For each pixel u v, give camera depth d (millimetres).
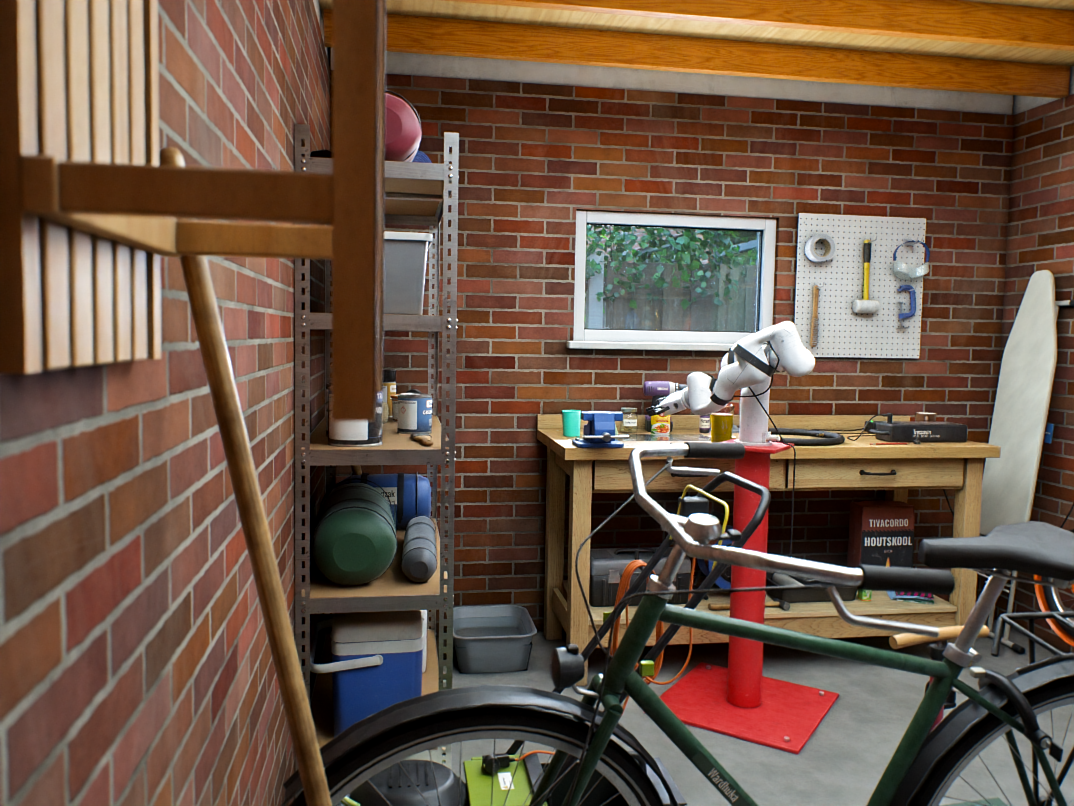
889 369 3888
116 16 731
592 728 1331
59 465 684
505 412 3622
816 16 2830
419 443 2451
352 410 589
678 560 1351
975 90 3529
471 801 1915
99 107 691
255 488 981
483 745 2684
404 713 1321
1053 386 3650
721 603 3300
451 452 2342
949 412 3951
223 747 1353
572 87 3569
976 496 3354
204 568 1209
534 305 3609
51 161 546
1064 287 3593
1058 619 1570
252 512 977
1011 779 2534
